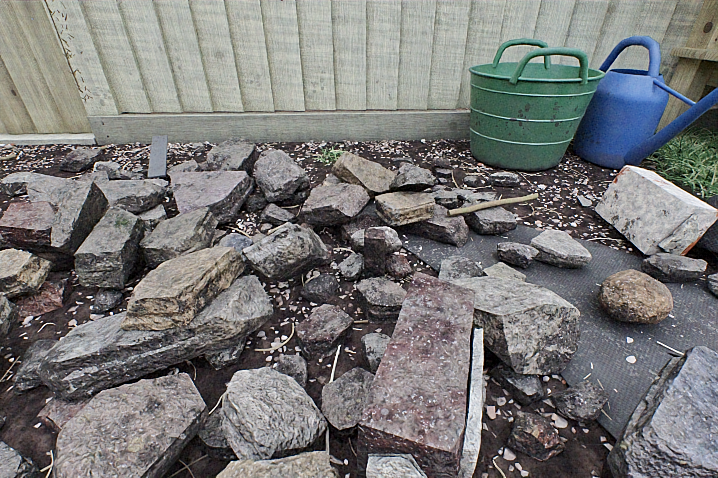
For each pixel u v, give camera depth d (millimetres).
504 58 1088
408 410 224
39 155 1079
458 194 790
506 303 390
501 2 1004
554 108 818
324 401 359
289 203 778
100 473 251
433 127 1164
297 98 1129
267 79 1096
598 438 352
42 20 1036
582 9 1024
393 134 1173
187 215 591
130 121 1131
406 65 1093
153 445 278
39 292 506
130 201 677
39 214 553
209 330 384
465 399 233
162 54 1053
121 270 503
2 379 414
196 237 537
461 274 514
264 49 1052
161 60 1062
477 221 656
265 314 435
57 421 347
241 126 1147
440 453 205
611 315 463
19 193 833
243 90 1122
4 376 412
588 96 831
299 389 359
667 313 449
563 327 401
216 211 655
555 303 397
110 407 292
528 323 379
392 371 250
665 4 1019
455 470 208
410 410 224
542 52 753
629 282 462
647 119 866
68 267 582
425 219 640
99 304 499
